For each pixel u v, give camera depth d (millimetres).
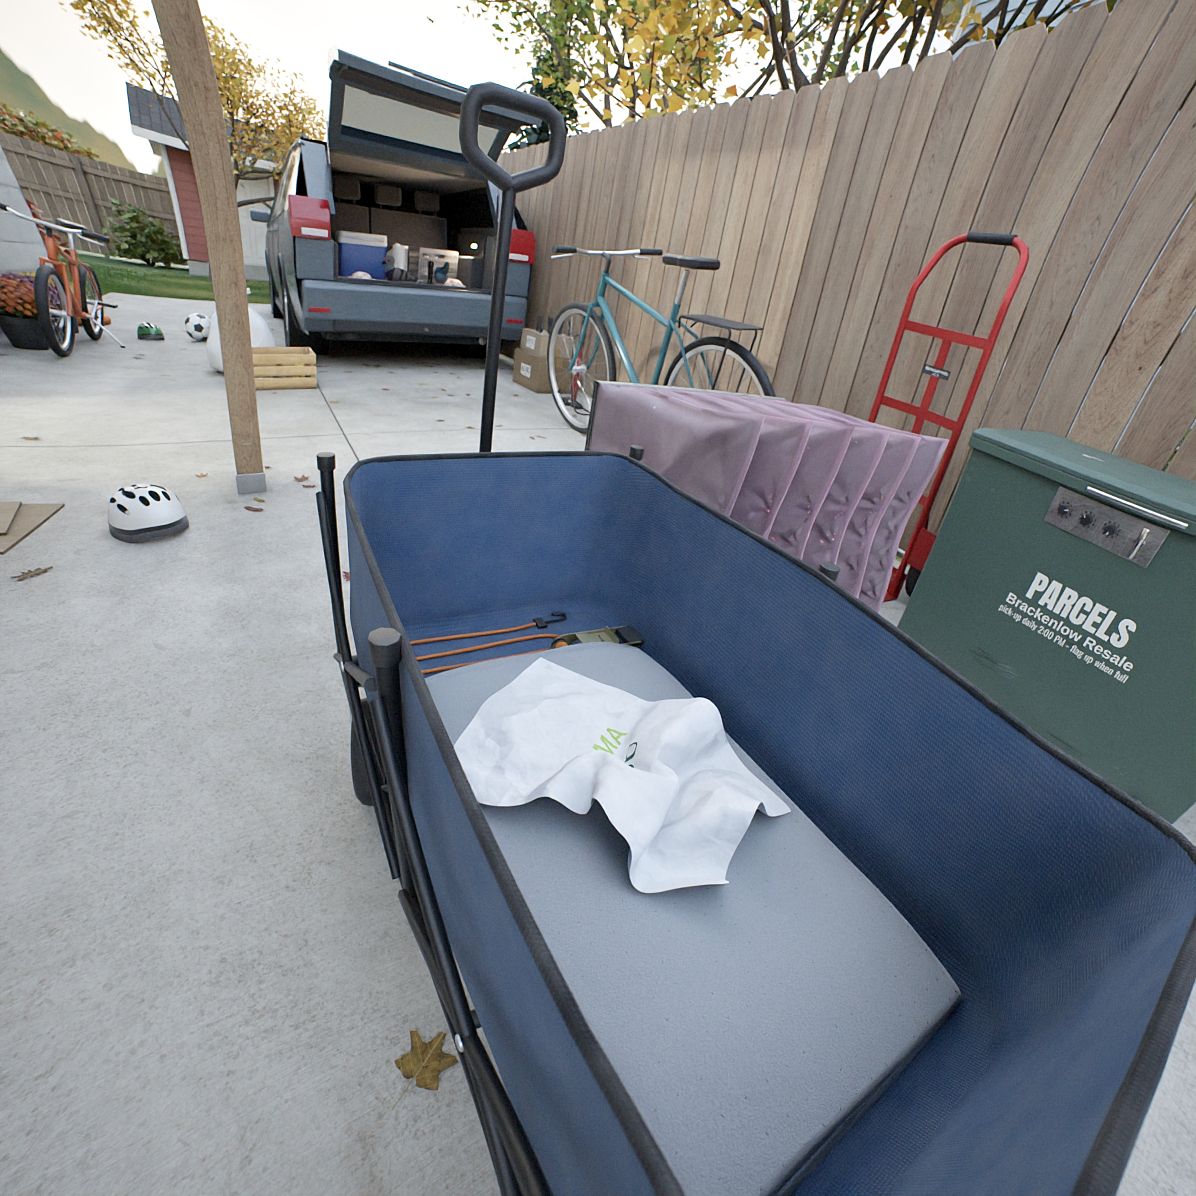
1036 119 1544
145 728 917
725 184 2604
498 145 3626
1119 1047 255
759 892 538
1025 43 1539
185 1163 494
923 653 538
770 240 2460
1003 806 479
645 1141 183
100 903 665
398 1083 572
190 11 1208
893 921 530
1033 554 1288
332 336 3646
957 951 529
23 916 639
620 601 1011
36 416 2135
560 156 677
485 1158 530
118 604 1192
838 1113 385
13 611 1105
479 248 4301
